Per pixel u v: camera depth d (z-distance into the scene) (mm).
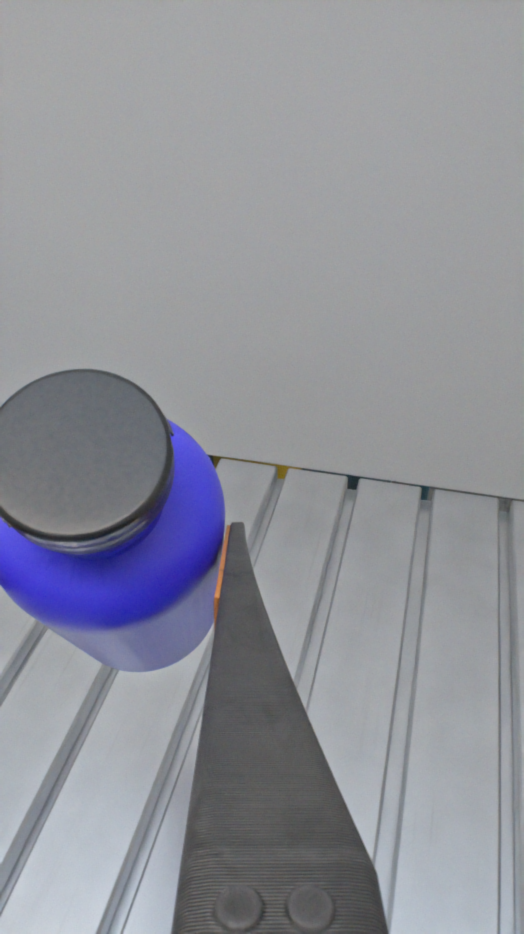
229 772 74
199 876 60
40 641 365
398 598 378
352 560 402
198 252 380
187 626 190
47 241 402
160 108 331
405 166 319
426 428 419
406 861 271
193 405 458
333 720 322
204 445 481
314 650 367
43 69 333
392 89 298
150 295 408
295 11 288
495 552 402
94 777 304
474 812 285
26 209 391
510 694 341
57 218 389
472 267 343
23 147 365
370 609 373
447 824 282
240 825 66
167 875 271
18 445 127
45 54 328
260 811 68
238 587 128
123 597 147
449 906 257
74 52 324
